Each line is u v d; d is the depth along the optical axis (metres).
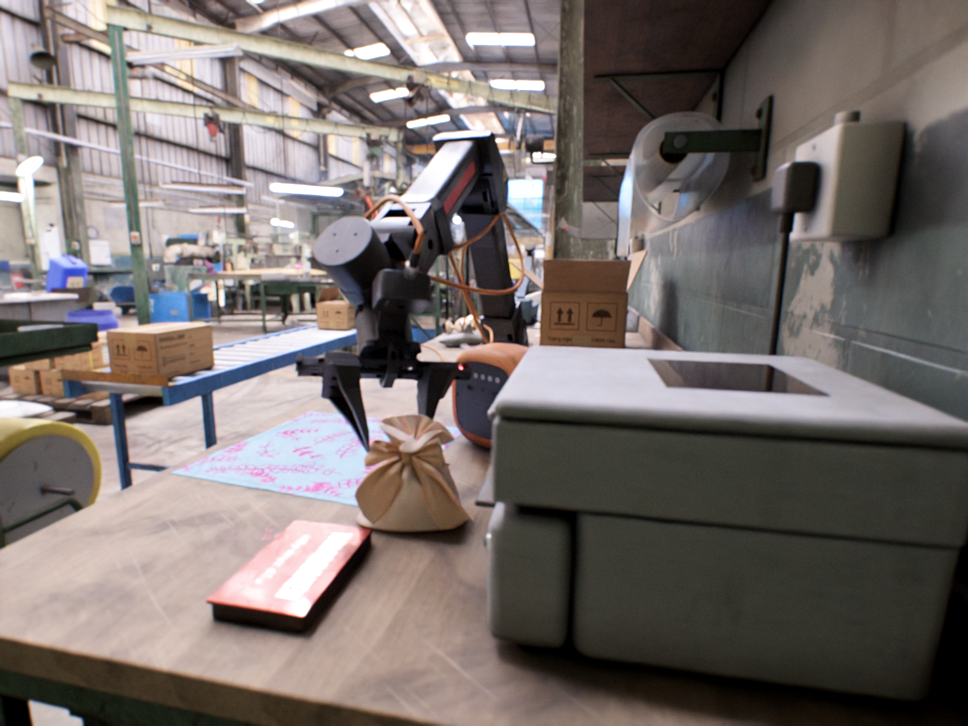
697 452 0.262
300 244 11.071
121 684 0.303
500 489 0.287
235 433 3.206
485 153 0.719
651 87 0.979
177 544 0.427
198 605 0.351
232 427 3.322
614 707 0.274
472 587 0.376
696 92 1.002
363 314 0.514
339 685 0.286
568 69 3.534
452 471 0.588
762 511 0.261
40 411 2.943
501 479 0.286
